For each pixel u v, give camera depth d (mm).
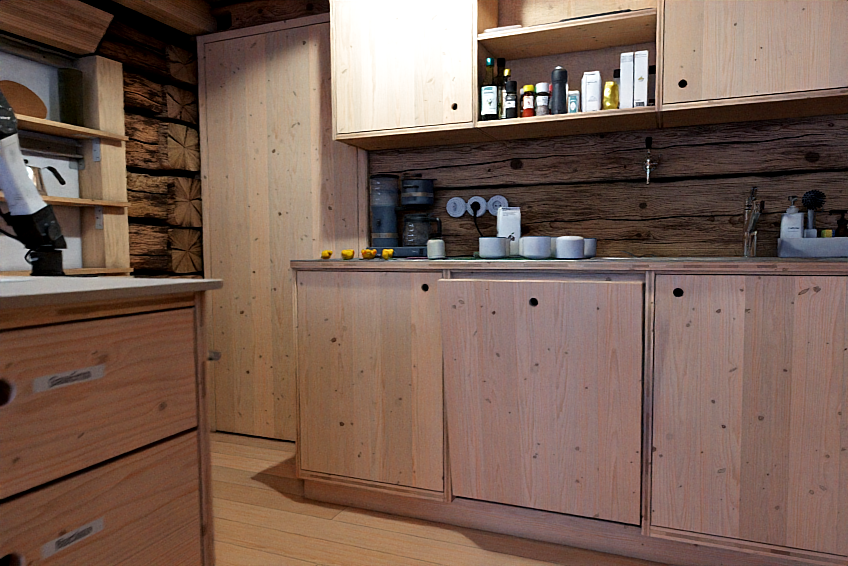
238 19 2930
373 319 2067
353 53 2365
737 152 2143
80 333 601
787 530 1622
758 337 1620
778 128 2092
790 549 1622
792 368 1594
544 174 2408
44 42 2369
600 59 2288
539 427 1819
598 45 2245
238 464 2653
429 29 2238
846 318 1540
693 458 1702
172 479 716
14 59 2340
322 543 1935
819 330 1565
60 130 2382
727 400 1659
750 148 2129
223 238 3022
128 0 2619
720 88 1882
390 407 2063
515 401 1829
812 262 1553
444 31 2216
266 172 2897
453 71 2213
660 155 2183
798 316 1581
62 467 585
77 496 601
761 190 2122
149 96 2811
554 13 2343
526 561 1815
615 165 2306
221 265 3038
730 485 1669
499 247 1987
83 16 2449
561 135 2364
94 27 2497
